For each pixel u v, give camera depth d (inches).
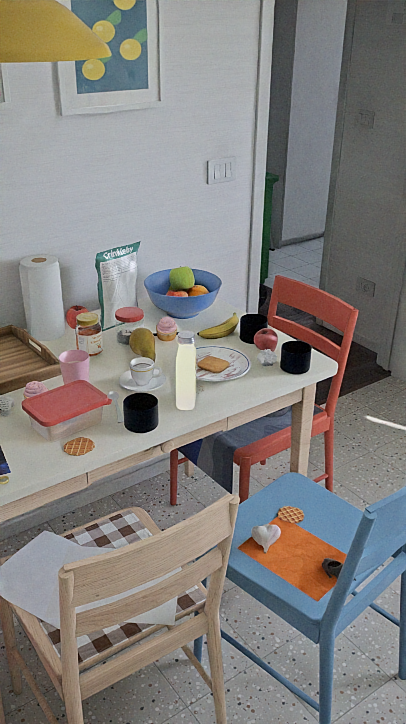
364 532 50.13
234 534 66.74
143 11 73.68
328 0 170.63
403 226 120.91
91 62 72.56
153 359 71.08
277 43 174.52
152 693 71.16
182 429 62.27
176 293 80.90
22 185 73.72
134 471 100.63
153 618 57.61
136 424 60.55
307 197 193.31
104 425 62.15
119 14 72.28
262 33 83.26
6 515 56.98
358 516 69.21
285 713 69.31
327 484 93.00
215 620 58.88
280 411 84.83
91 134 76.04
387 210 127.86
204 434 67.36
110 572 45.88
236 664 74.32
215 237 92.28
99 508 96.61
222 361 71.81
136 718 68.69
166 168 83.48
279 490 72.73
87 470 57.49
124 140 78.69
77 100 73.31
